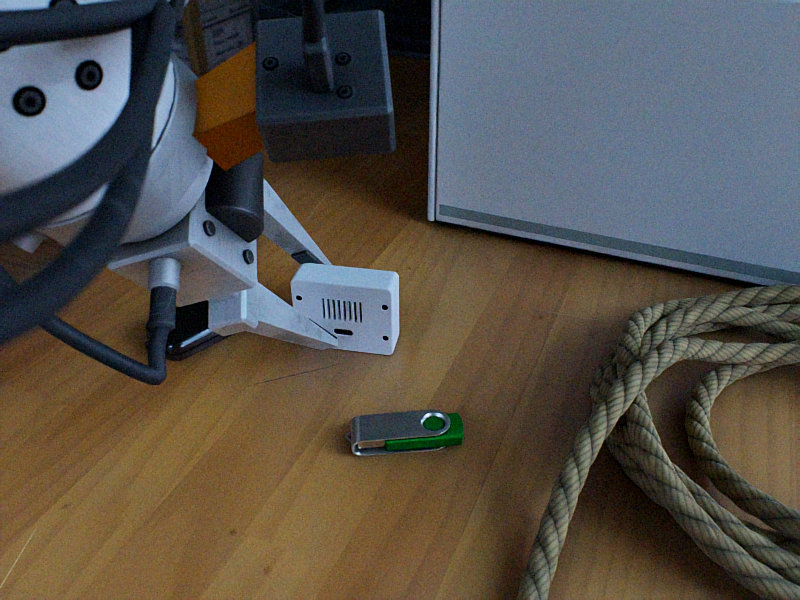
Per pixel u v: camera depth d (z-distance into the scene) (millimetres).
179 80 232
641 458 296
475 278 458
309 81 216
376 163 606
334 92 220
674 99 401
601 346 400
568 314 425
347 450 337
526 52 421
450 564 286
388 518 305
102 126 205
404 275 461
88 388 374
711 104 395
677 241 444
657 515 305
